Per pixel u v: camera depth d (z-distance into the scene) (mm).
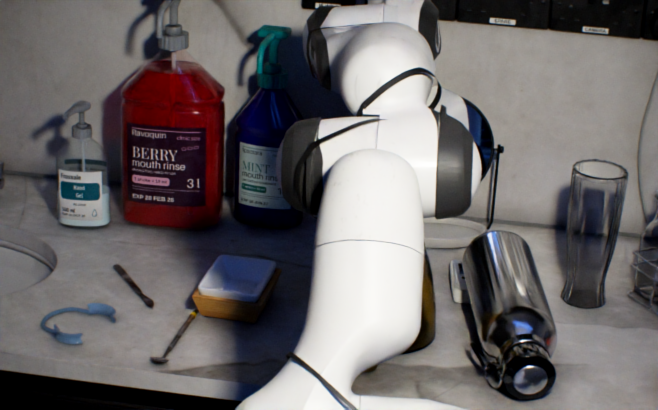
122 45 2167
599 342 1806
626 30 2025
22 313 1804
